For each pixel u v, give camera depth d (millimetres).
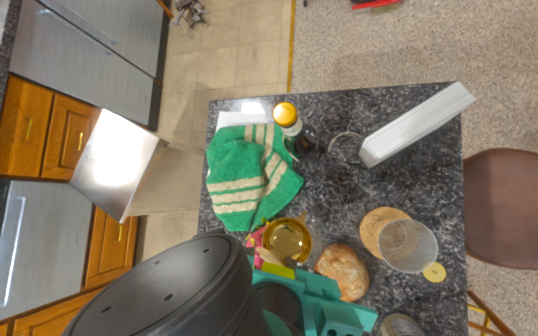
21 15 995
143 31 1615
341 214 455
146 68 1648
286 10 1582
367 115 464
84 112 1248
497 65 1177
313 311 187
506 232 576
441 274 394
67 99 1168
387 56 1345
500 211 584
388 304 413
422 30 1305
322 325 168
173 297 65
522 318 1030
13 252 953
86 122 1261
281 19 1585
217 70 1693
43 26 1069
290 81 1506
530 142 1098
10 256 976
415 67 1292
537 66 1127
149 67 1674
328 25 1478
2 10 947
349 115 474
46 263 1099
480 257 598
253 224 495
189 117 1716
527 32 1156
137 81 1573
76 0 1202
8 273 972
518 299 1042
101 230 1355
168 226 1652
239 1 1711
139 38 1584
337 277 385
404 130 327
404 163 433
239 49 1658
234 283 69
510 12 1188
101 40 1333
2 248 952
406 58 1312
